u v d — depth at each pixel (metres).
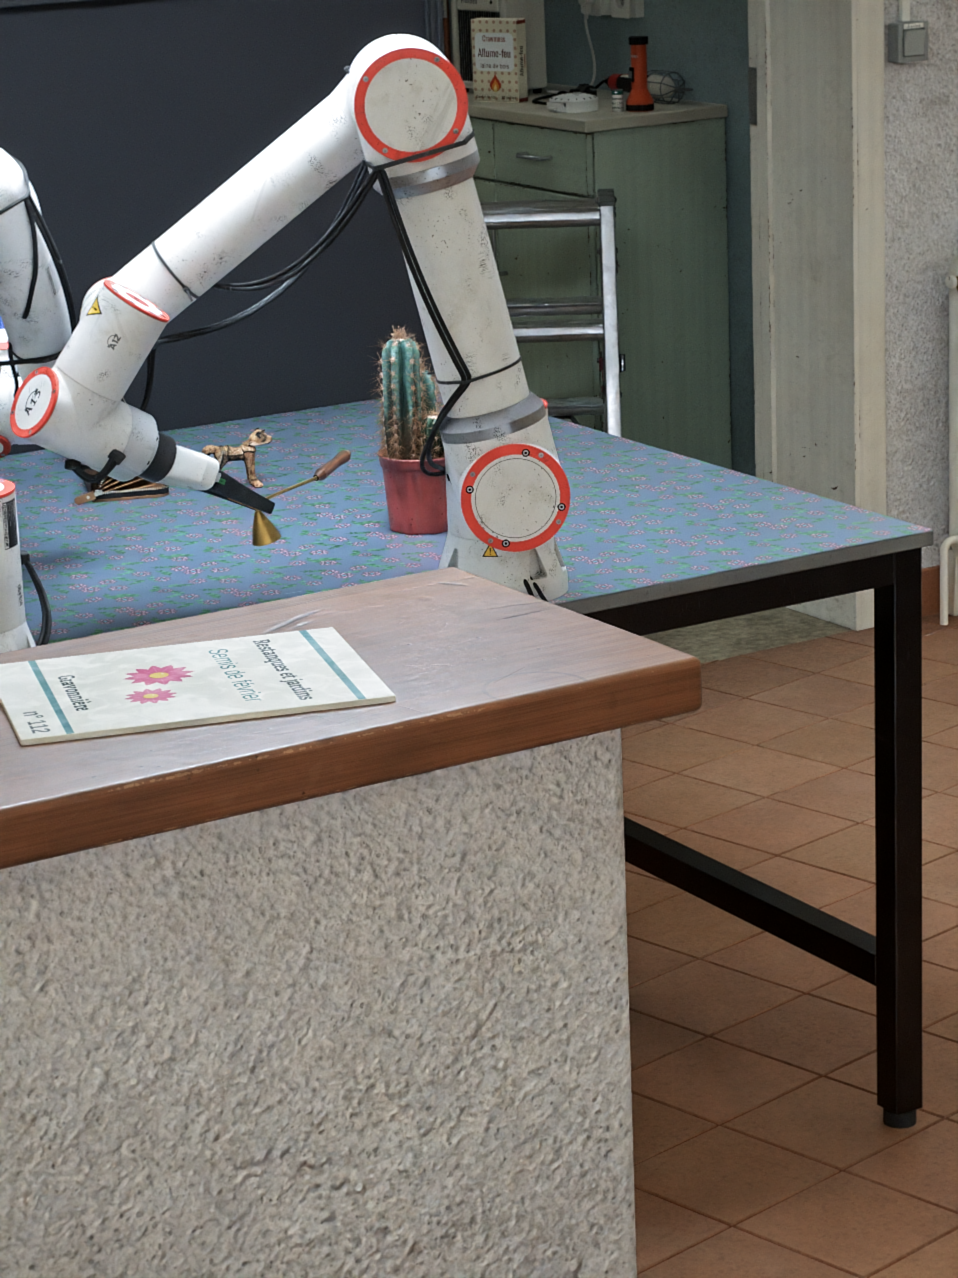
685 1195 3.796
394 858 2.435
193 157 4.413
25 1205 2.327
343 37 4.492
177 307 3.420
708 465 4.136
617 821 2.543
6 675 2.497
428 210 3.258
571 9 7.633
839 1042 4.222
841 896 4.752
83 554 3.803
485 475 3.322
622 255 7.100
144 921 2.329
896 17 5.897
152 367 3.405
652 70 7.253
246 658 2.518
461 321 3.291
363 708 2.391
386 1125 2.484
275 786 2.305
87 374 3.313
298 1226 2.460
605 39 7.532
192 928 2.352
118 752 2.309
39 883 2.276
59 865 2.282
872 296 5.992
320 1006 2.428
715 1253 3.648
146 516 3.981
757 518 3.845
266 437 4.108
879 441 6.076
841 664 5.936
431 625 2.610
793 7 5.971
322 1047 2.437
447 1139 2.519
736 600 3.641
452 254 3.271
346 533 3.853
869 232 5.956
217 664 2.504
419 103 3.212
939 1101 4.028
